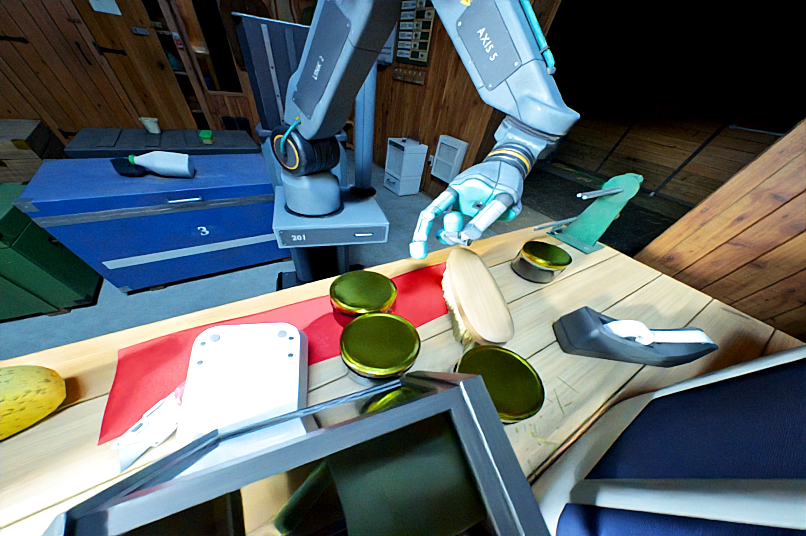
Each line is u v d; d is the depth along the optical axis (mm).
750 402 154
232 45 2650
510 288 439
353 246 1897
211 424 189
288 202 661
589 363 336
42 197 904
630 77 3645
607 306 433
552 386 304
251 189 1209
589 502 149
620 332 318
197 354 205
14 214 988
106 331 1148
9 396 190
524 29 275
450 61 2025
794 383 146
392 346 258
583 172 4527
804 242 1019
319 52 400
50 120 2155
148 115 2372
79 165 1131
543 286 455
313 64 418
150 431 215
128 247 1125
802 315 1085
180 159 1099
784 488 90
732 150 3121
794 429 118
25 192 915
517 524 112
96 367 259
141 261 1195
